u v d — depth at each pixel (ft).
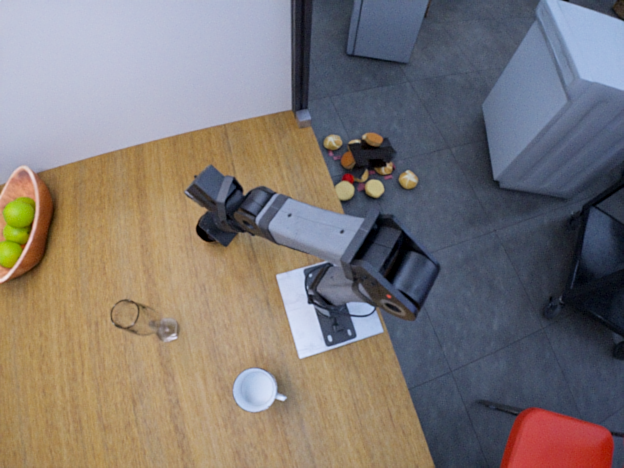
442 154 6.741
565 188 6.236
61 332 2.401
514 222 6.251
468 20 8.613
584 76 3.883
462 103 7.329
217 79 2.705
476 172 6.629
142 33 2.123
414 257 1.377
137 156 3.023
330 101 7.094
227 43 2.424
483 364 5.236
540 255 6.022
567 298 5.056
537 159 5.558
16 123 2.352
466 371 5.185
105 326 2.446
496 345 5.360
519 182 6.289
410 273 1.346
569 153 5.268
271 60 2.696
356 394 2.378
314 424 2.287
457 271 5.815
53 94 2.272
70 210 2.786
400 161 6.609
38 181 2.550
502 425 4.882
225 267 2.678
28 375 2.258
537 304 5.659
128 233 2.738
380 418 2.322
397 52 7.397
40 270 2.570
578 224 5.973
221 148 3.097
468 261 5.896
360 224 1.363
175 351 2.417
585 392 5.098
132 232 2.743
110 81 2.371
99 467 2.072
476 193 6.441
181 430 2.217
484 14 8.812
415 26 6.713
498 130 6.268
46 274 2.561
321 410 2.325
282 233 1.527
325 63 7.534
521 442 3.428
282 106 3.234
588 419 4.925
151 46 2.237
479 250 5.988
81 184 2.887
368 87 7.317
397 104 7.176
